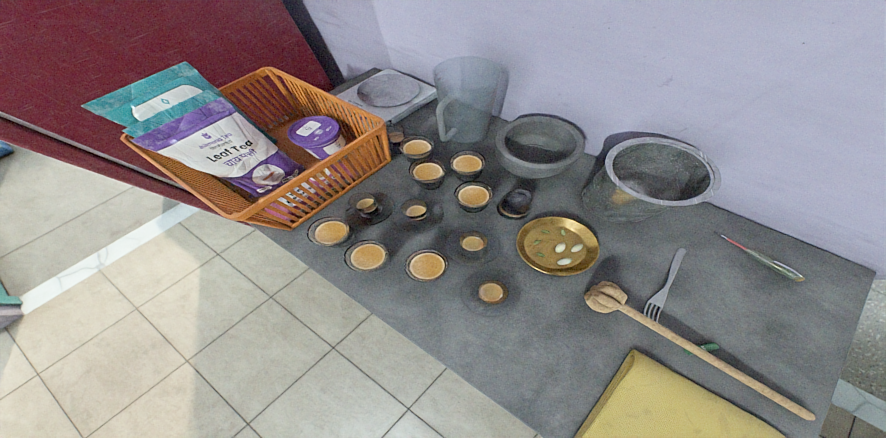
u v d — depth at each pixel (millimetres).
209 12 520
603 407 341
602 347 386
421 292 428
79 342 1119
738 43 293
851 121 297
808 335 387
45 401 1024
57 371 1071
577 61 407
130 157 591
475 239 443
